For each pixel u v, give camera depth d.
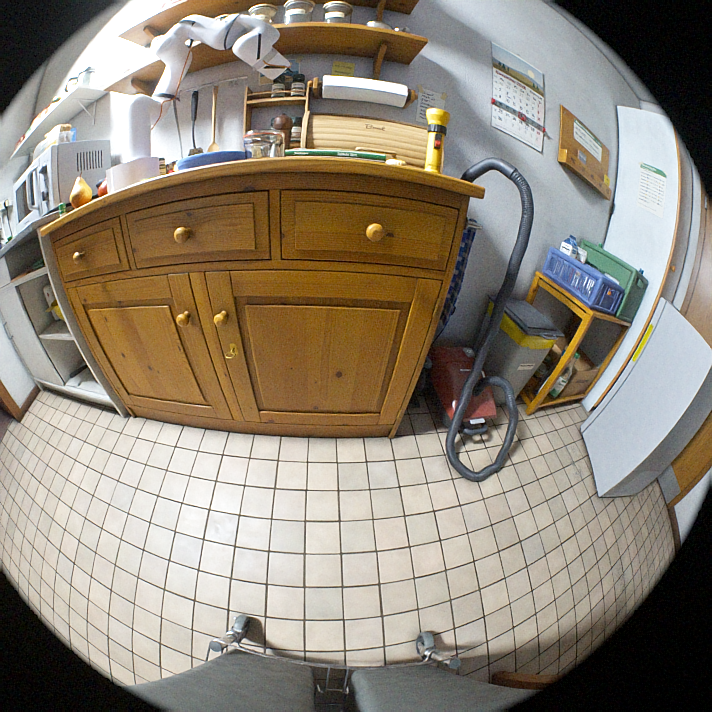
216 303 0.512
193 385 0.677
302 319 0.550
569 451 0.737
